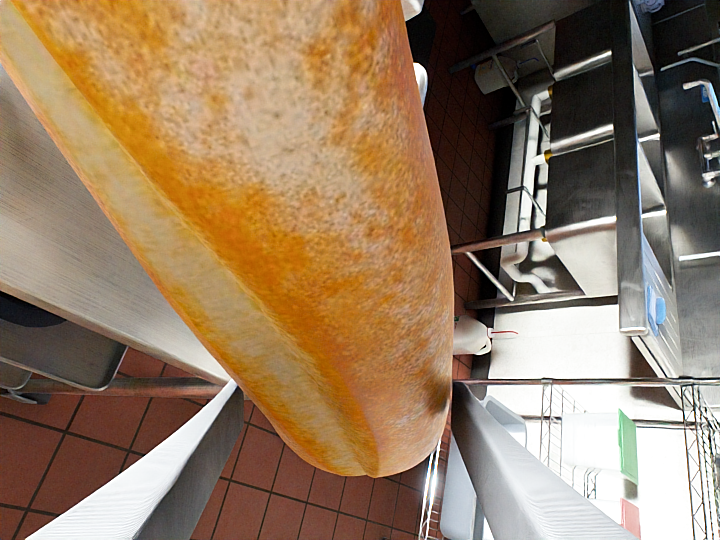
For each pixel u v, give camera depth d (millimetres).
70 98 76
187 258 100
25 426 1020
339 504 1644
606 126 1896
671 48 2609
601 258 1845
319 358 115
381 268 100
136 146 75
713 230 2015
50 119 79
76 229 372
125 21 63
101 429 1129
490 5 2888
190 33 64
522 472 107
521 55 3121
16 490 992
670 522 1677
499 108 3249
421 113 97
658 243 2071
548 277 2438
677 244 2077
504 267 2207
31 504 1008
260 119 73
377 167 86
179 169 78
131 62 66
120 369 1181
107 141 81
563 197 1849
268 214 85
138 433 1189
